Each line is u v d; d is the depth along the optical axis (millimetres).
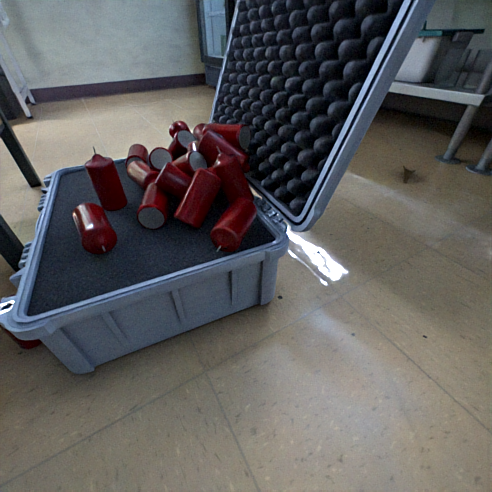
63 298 348
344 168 388
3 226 538
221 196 555
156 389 400
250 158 542
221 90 701
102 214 431
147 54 2343
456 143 999
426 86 1032
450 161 1029
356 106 332
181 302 413
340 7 358
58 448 345
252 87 567
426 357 429
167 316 420
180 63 2507
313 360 429
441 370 412
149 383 407
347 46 342
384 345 447
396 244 653
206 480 317
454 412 367
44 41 1986
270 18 508
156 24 2259
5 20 1632
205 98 2149
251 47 582
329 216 757
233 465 328
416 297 524
